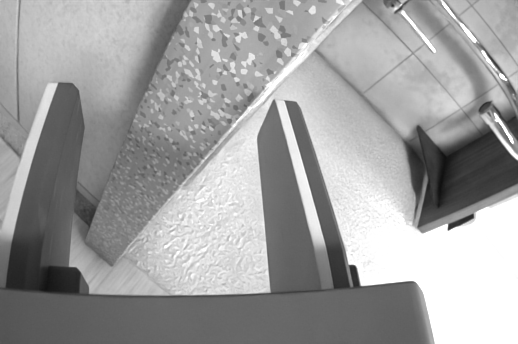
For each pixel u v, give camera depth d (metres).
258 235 0.492
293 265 0.088
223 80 0.130
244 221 0.491
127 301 0.052
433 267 0.653
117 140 0.273
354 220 0.595
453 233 0.737
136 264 0.397
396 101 0.723
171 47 0.131
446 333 0.600
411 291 0.065
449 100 0.659
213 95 0.137
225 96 0.134
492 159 0.585
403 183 0.709
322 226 0.082
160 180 0.197
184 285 0.414
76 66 0.238
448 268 0.678
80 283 0.071
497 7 0.496
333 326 0.058
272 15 0.104
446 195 0.643
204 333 0.053
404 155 0.754
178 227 0.441
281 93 0.636
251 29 0.110
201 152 0.163
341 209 0.590
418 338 0.060
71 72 0.246
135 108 0.235
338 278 0.076
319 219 0.084
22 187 0.070
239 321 0.055
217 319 0.054
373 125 0.739
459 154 0.698
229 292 0.437
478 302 0.692
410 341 0.059
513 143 0.390
